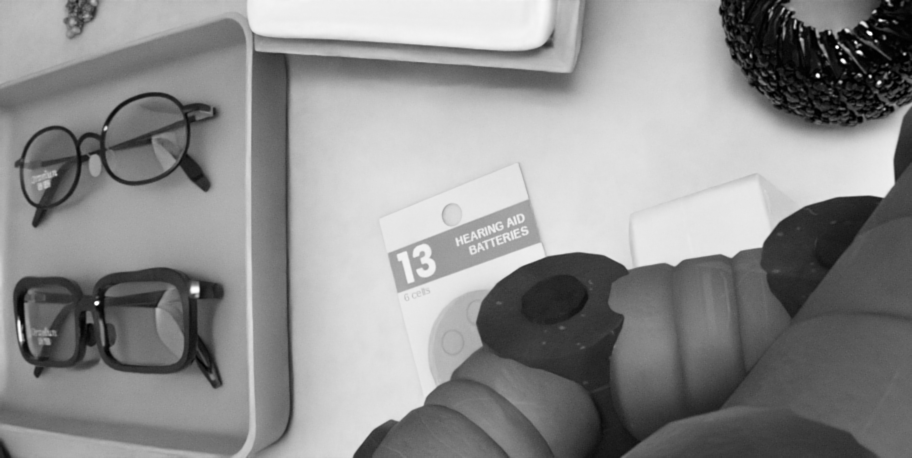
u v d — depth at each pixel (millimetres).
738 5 222
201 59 359
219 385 346
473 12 264
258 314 313
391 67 322
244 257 345
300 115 341
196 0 374
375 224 321
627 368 69
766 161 256
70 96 403
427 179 312
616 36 281
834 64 209
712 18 266
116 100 390
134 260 377
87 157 390
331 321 328
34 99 413
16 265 422
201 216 358
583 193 284
